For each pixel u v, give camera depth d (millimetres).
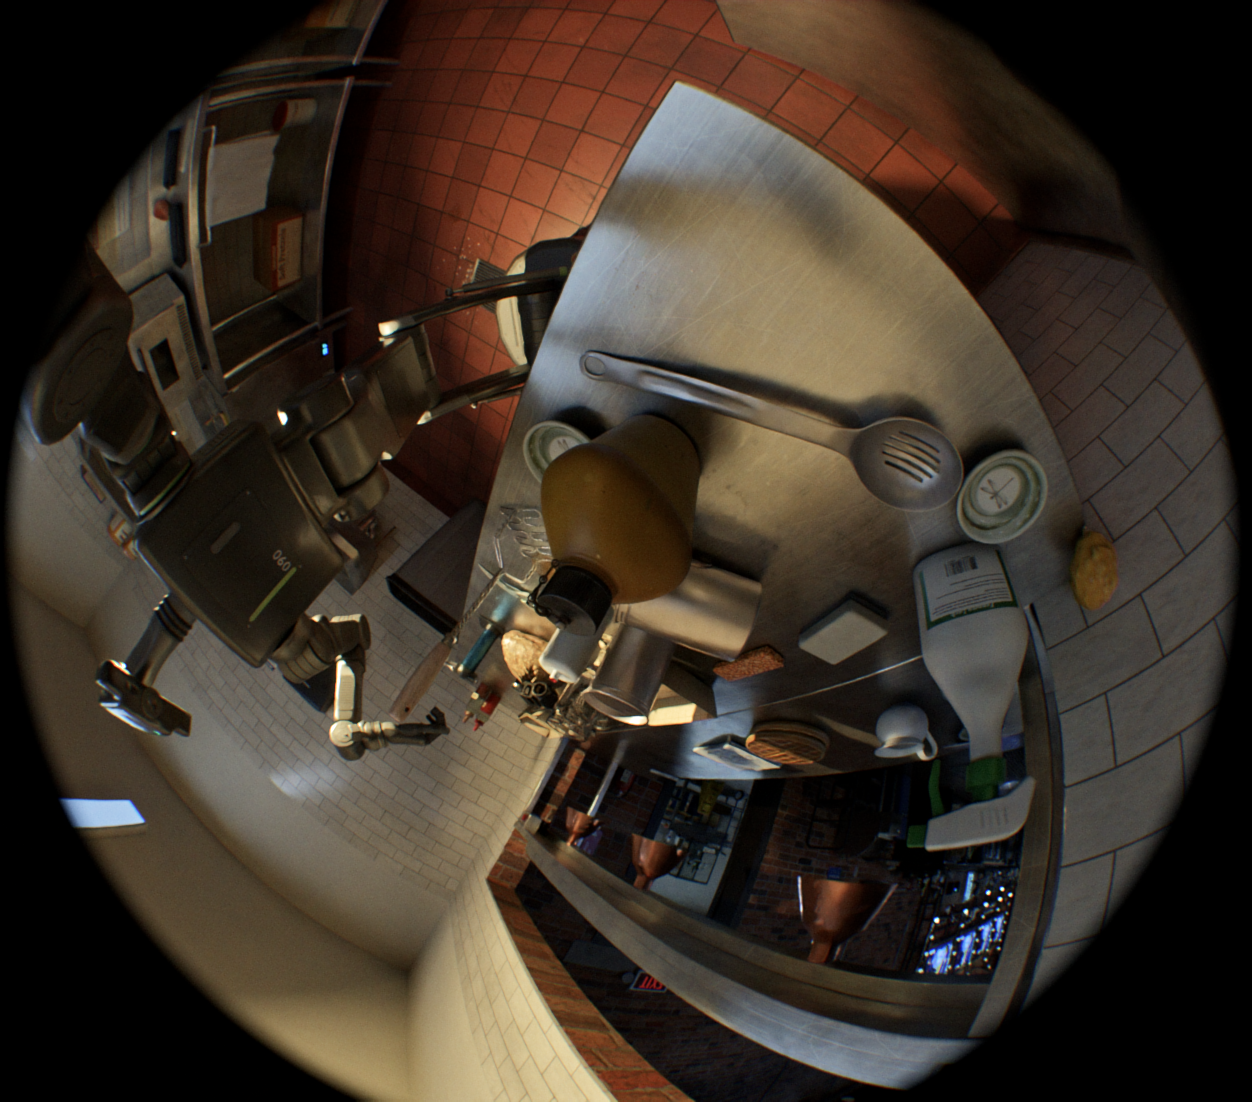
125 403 87
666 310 255
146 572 1023
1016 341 389
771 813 2523
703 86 482
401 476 2303
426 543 1911
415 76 491
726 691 639
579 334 297
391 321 658
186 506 232
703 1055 910
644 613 380
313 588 448
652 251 224
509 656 781
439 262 1180
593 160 759
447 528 2013
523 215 960
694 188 179
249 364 1059
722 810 5340
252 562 339
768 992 192
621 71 489
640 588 247
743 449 315
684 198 186
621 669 493
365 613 1805
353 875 1043
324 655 483
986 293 507
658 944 363
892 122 355
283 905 673
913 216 540
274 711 1275
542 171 820
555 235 992
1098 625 153
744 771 991
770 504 342
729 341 254
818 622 405
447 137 740
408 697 345
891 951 1883
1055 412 282
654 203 196
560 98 595
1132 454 136
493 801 1625
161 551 203
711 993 233
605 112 619
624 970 1412
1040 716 182
